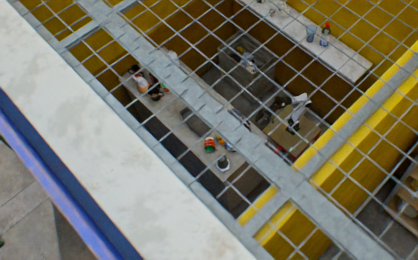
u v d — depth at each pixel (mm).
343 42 3526
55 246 3949
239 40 4687
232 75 4635
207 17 4321
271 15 3666
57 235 4001
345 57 3452
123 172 1491
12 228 4041
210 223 1394
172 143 4064
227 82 4877
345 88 3929
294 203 1437
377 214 4064
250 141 1570
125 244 1509
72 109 1628
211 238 1369
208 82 4880
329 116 4476
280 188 1476
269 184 4234
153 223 1397
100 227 1542
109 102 1666
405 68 1731
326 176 1526
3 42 1804
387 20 3007
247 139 1575
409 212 3834
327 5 3380
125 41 1825
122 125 1588
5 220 4082
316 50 3493
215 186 3845
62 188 1407
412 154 3808
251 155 1541
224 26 4646
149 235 1377
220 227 1387
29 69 1729
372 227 4001
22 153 1325
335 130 1622
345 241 1379
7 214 4112
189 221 1398
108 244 1342
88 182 1473
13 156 4430
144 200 1437
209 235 1374
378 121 1640
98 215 1565
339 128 1626
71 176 1645
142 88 3712
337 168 1567
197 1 4052
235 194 3883
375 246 1370
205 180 4017
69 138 1563
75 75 1710
